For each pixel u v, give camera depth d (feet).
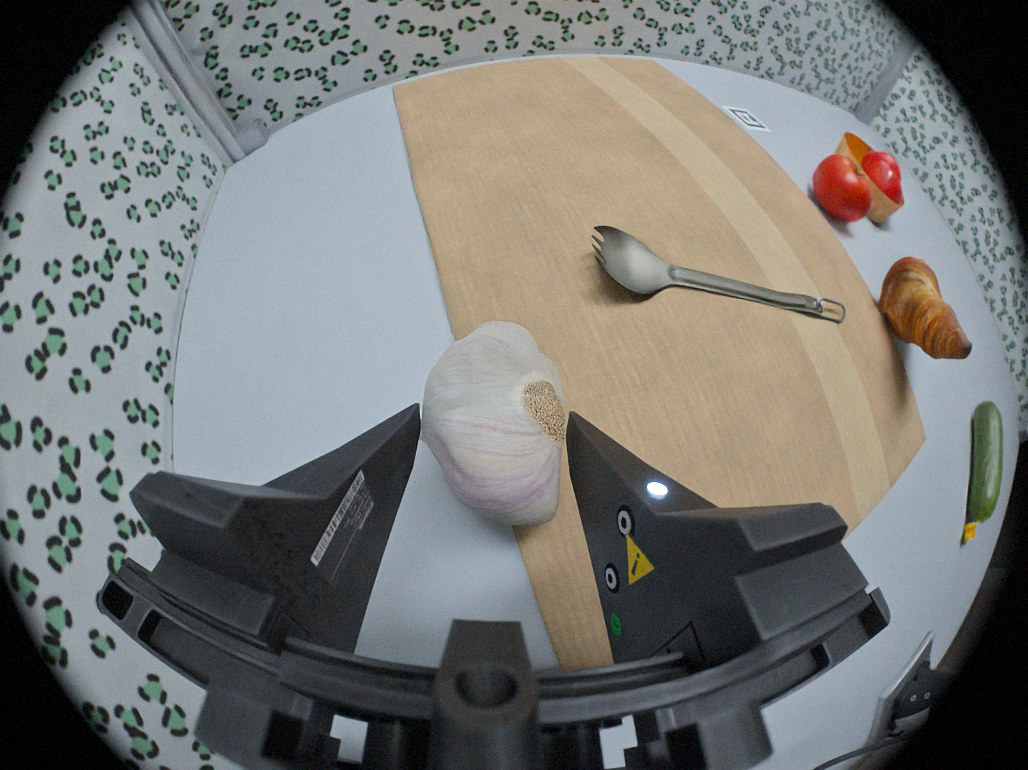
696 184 0.610
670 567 0.164
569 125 0.682
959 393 0.416
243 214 0.681
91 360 0.298
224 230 0.671
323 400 0.505
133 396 0.405
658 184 0.607
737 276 0.532
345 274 0.578
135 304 0.429
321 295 0.568
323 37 0.581
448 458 0.313
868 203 0.464
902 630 0.261
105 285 0.334
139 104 0.292
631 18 0.723
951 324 0.243
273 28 0.460
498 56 0.862
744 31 0.686
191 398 0.522
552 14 0.708
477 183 0.619
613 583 0.228
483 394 0.318
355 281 0.571
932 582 0.274
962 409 0.398
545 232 0.569
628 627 0.200
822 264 0.542
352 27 0.589
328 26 0.549
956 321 0.233
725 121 0.718
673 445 0.450
